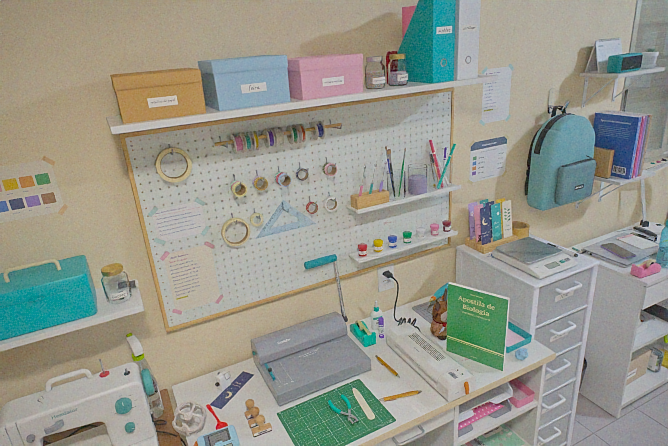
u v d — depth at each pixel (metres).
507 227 2.019
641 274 2.049
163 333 1.581
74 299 1.253
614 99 2.244
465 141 1.916
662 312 2.366
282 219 1.624
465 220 2.050
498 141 1.996
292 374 1.569
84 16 1.218
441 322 1.749
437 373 1.505
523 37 1.887
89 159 1.324
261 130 1.496
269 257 1.647
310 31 1.494
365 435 1.374
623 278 2.117
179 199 1.446
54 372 1.459
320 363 1.612
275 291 1.700
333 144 1.625
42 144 1.262
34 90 1.218
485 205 1.988
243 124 1.464
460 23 1.487
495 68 1.871
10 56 1.175
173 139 1.385
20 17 1.161
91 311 1.282
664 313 2.358
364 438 1.367
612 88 2.219
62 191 1.318
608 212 2.504
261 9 1.408
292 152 1.566
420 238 1.863
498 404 1.743
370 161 1.713
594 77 2.141
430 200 1.896
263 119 1.488
